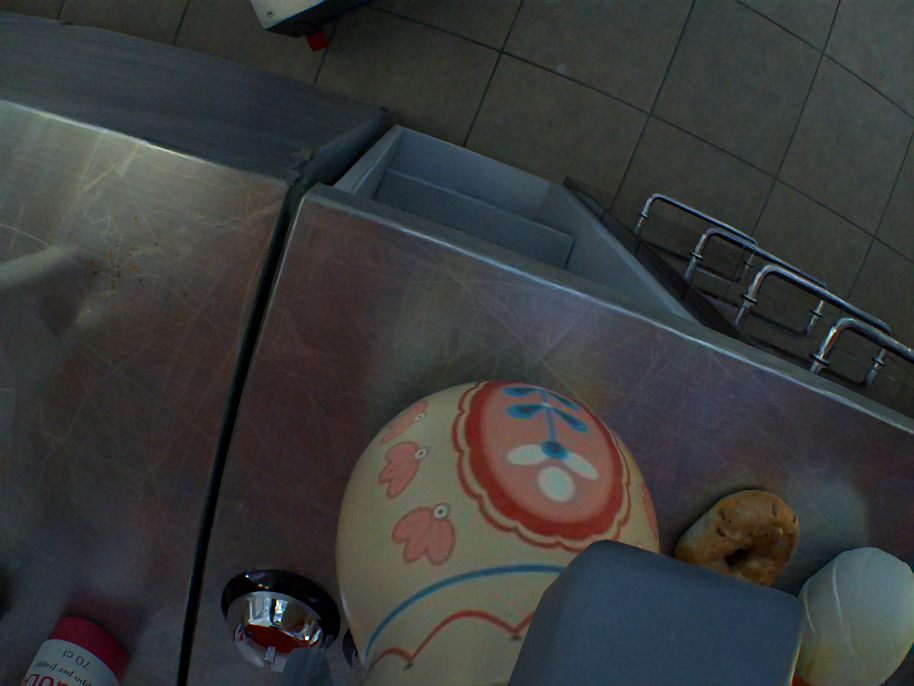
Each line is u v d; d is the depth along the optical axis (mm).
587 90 1220
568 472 276
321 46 1135
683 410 394
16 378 377
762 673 51
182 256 353
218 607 443
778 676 51
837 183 1285
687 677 51
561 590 59
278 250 382
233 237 351
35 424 389
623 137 1253
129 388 381
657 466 407
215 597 440
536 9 1162
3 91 329
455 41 1183
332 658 462
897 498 429
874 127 1237
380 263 358
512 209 1163
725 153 1265
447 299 366
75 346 370
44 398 382
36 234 344
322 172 545
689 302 557
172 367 376
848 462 414
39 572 436
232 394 387
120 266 354
